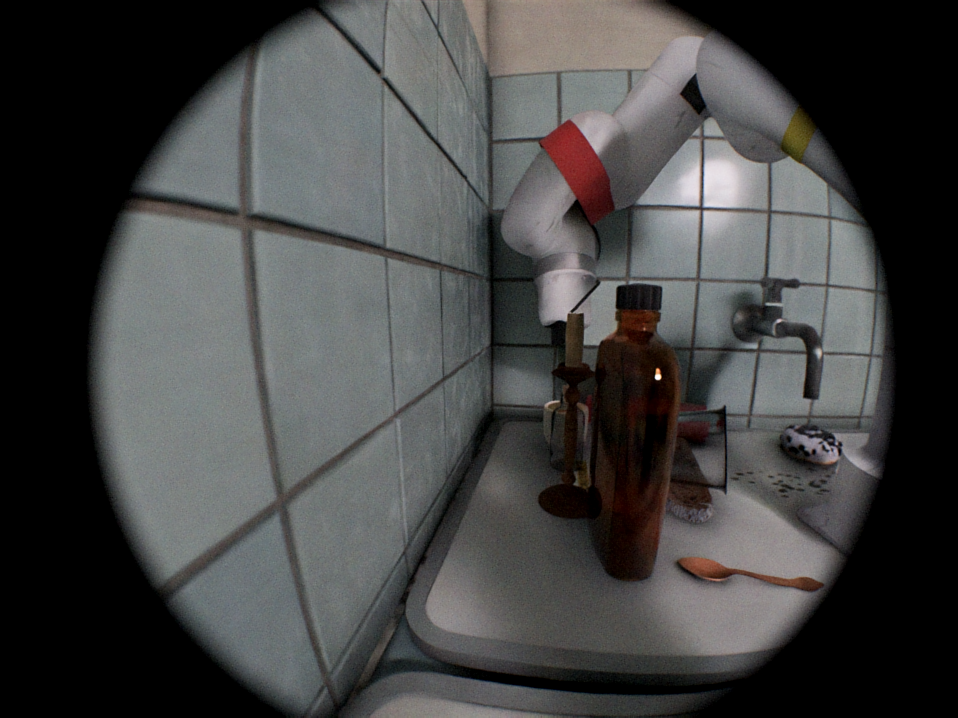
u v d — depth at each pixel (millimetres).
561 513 329
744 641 183
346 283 176
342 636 172
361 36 165
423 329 284
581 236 407
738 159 475
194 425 96
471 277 443
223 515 105
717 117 242
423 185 271
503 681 318
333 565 167
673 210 508
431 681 173
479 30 438
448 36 306
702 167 490
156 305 83
